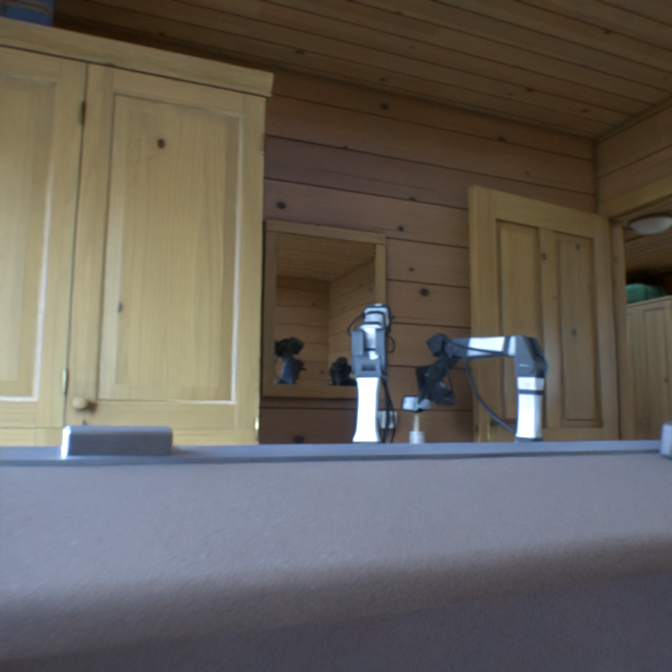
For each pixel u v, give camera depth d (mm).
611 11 2131
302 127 2513
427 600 102
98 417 1548
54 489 122
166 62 1700
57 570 89
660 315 5198
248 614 90
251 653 90
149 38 2311
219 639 88
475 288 2545
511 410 2562
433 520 125
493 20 2193
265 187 2423
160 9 2144
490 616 107
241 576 94
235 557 99
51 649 79
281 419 2340
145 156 1667
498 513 133
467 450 186
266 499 129
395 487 146
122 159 1646
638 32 2244
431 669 103
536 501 144
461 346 2000
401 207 2642
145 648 84
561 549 118
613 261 2999
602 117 2885
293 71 2527
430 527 121
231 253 1731
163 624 85
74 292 1560
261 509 122
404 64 2475
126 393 1585
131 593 86
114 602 84
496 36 2285
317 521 119
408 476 156
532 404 1848
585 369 2794
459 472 164
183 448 158
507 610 108
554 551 117
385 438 1704
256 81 1795
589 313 2847
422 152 2714
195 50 2381
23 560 91
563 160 3016
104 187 1617
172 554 98
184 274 1670
